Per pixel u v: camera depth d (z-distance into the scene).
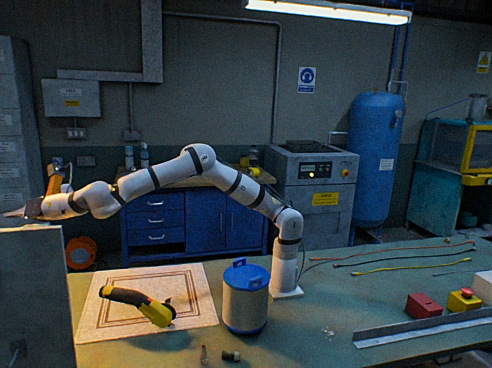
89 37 2.798
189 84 3.110
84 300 1.233
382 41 3.501
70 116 2.819
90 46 2.817
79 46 2.796
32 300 0.591
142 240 2.803
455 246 1.791
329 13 2.266
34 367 0.626
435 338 1.116
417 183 3.978
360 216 3.415
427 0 3.796
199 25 2.998
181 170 1.021
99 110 2.866
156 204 2.706
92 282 1.336
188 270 1.455
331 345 1.068
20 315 0.593
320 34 3.309
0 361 0.605
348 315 1.214
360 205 3.390
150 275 1.404
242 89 3.251
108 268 3.030
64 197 0.967
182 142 3.235
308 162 2.945
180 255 2.928
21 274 0.574
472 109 3.581
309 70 3.373
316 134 3.585
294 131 3.510
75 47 2.790
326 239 3.219
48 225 0.577
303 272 1.478
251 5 2.127
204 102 3.190
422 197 3.912
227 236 3.000
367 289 1.376
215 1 2.975
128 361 0.974
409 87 3.733
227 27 3.064
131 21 2.848
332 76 3.459
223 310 1.115
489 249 1.772
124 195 0.962
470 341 1.108
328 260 1.596
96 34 2.806
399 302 1.299
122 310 1.183
